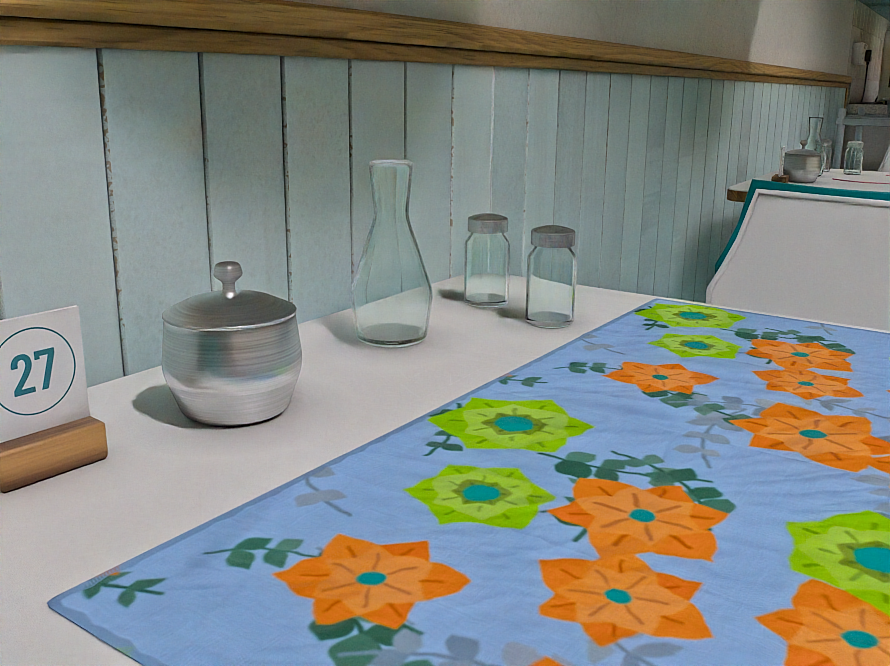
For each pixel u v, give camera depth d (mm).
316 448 484
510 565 365
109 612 328
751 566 364
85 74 607
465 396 565
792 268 1199
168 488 434
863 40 3626
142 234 671
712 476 450
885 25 4170
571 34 1264
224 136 726
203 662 300
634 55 1423
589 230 1411
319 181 836
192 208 709
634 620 327
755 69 2095
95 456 460
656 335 709
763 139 2333
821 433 508
